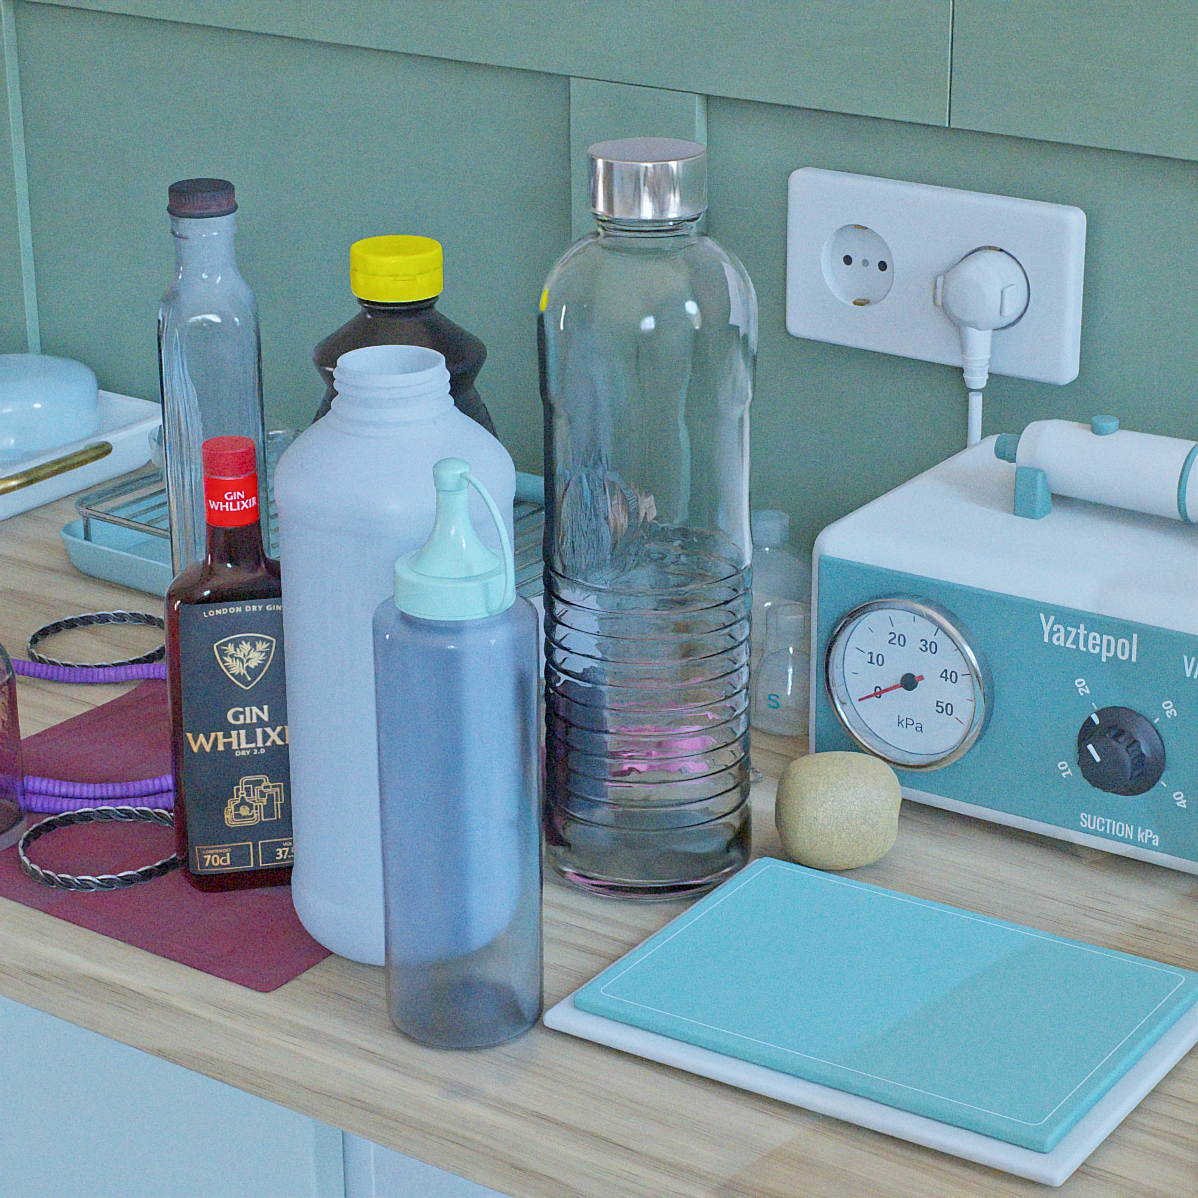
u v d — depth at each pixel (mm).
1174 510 1206
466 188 1576
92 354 1781
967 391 1431
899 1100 1011
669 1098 1038
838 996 1073
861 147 1426
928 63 1380
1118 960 1097
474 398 1211
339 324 1657
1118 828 1183
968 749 1201
